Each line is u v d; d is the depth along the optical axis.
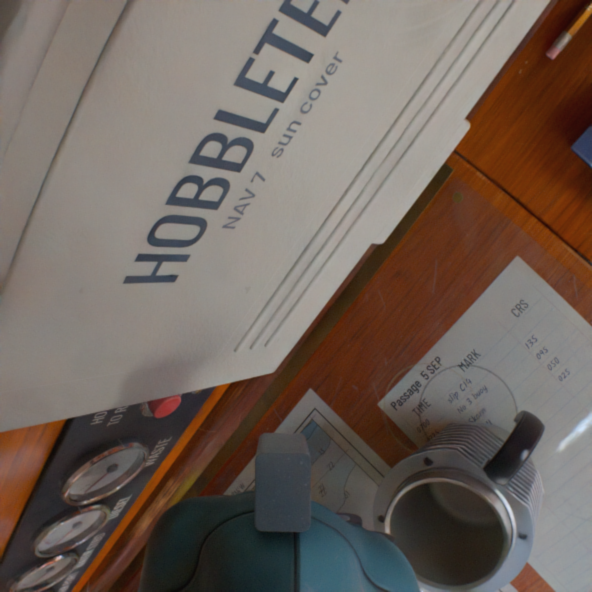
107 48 0.091
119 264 0.133
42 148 0.098
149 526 0.373
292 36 0.115
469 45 0.162
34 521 0.269
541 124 0.373
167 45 0.098
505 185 0.392
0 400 0.141
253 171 0.141
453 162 0.410
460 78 0.173
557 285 0.382
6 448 0.213
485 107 0.392
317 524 0.153
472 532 0.406
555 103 0.365
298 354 0.499
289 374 0.507
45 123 0.095
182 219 0.136
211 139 0.123
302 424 0.507
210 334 0.187
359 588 0.147
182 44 0.100
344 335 0.475
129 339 0.158
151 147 0.113
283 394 0.513
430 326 0.435
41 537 0.276
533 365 0.397
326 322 0.481
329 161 0.159
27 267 0.114
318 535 0.148
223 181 0.136
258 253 0.170
